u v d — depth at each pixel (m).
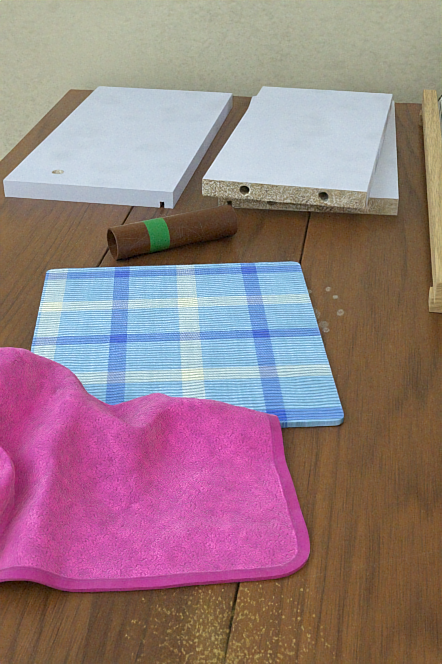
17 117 1.186
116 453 0.514
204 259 0.760
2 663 0.424
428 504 0.512
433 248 0.715
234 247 0.778
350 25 1.075
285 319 0.671
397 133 1.009
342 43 1.086
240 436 0.543
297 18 1.080
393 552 0.481
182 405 0.548
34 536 0.464
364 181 0.816
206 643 0.433
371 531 0.494
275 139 0.906
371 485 0.525
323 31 1.082
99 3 1.104
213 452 0.537
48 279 0.723
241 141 0.901
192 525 0.488
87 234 0.801
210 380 0.606
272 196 0.817
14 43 1.142
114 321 0.669
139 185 0.851
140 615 0.447
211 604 0.452
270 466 0.535
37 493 0.482
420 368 0.624
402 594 0.457
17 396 0.520
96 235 0.799
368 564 0.474
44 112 1.178
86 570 0.466
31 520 0.470
